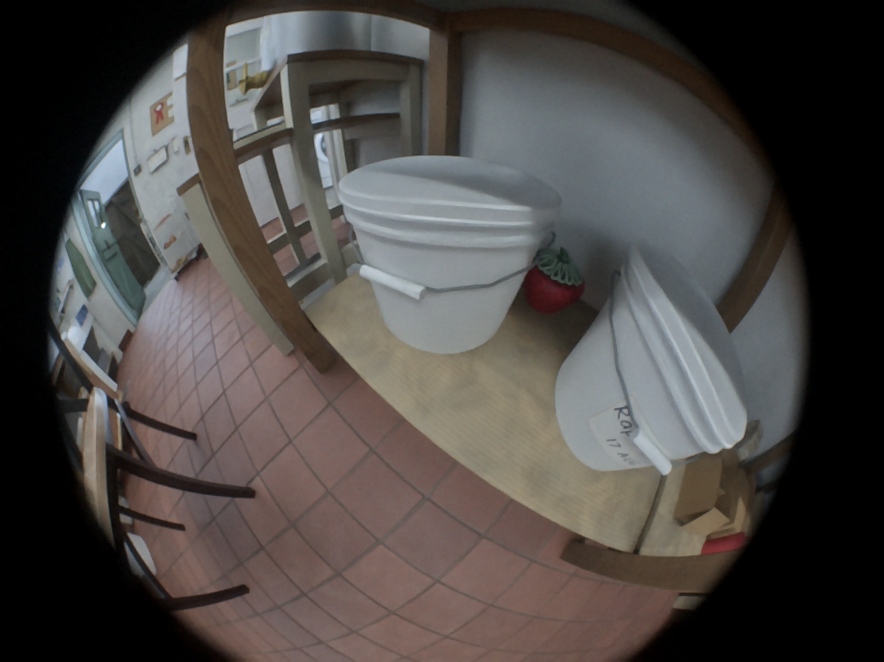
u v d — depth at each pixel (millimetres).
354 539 286
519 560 248
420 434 444
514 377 313
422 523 322
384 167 232
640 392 119
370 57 176
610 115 146
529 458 238
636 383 125
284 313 342
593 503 179
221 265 276
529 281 344
